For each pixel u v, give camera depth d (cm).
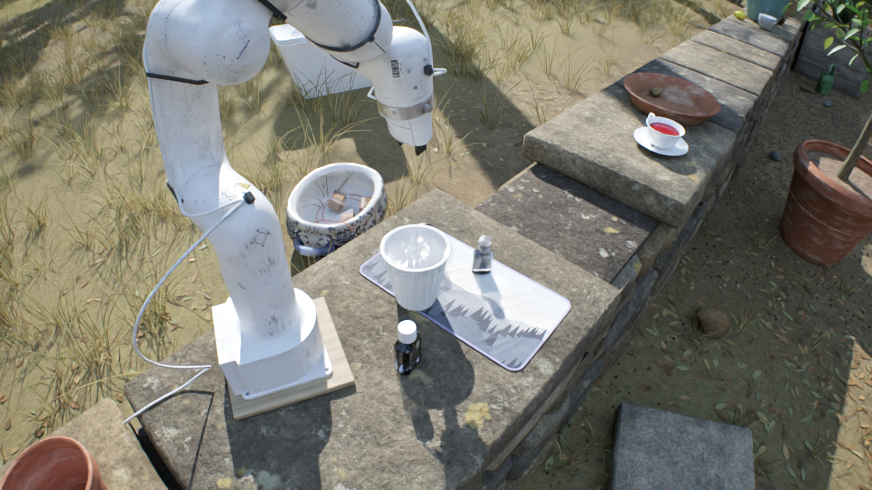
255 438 58.4
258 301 55.2
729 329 159.9
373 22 47.9
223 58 37.8
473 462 57.4
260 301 55.3
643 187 106.6
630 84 142.5
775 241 204.9
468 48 354.0
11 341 144.8
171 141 51.0
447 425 61.2
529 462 109.2
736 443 122.0
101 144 250.4
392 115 61.7
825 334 156.3
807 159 178.5
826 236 179.6
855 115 347.5
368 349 70.3
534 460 119.2
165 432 57.7
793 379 145.9
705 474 115.5
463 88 318.4
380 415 62.1
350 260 84.7
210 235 49.8
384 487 54.5
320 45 48.8
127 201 207.0
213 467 54.7
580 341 72.4
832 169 184.8
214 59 37.6
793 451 124.9
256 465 55.6
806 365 149.9
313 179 200.0
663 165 113.3
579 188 117.3
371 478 55.3
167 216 202.4
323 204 210.0
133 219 187.9
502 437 60.6
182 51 38.3
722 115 139.9
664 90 147.2
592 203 112.7
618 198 113.1
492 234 91.1
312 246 166.0
